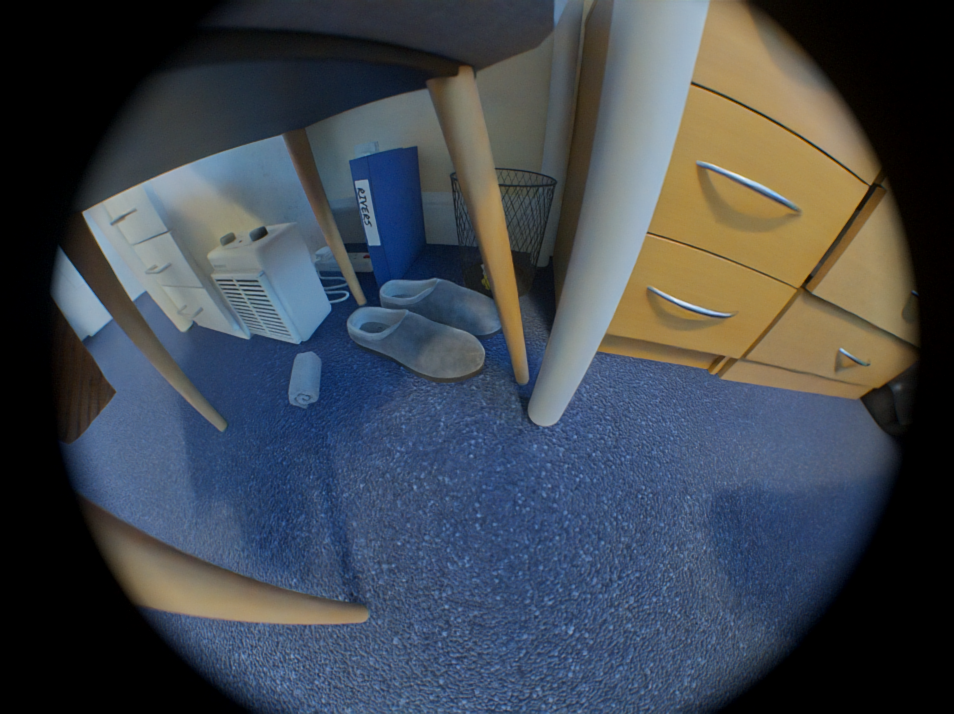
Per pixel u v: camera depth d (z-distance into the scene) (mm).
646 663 123
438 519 264
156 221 208
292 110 109
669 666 114
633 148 99
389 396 386
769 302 252
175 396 331
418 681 125
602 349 454
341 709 89
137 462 214
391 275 568
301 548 212
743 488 250
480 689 122
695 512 243
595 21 199
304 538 222
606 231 142
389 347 403
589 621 171
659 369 429
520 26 66
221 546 182
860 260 132
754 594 141
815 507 188
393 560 223
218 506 218
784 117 99
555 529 255
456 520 264
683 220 226
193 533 179
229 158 290
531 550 238
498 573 219
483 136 142
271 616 74
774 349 306
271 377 395
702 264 256
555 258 641
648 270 288
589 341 212
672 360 434
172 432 276
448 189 640
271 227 348
